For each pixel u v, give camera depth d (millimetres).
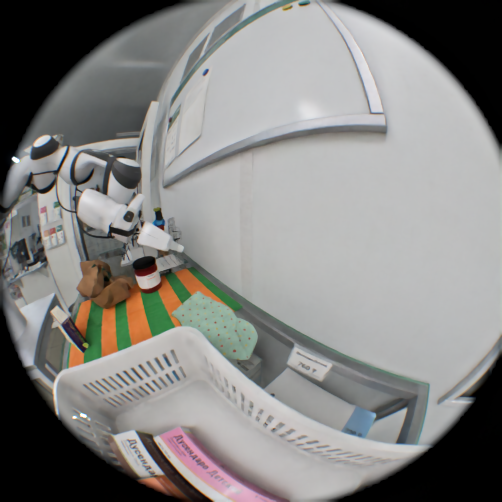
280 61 101
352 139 112
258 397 71
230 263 337
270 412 64
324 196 159
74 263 801
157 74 493
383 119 70
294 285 223
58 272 612
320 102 107
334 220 158
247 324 244
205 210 367
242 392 83
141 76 408
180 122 384
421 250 91
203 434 63
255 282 289
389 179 101
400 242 108
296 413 56
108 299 206
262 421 75
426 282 89
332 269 174
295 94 121
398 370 106
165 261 482
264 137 172
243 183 244
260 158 207
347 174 131
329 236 167
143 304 259
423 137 53
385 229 118
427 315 86
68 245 724
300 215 188
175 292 319
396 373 108
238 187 258
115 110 701
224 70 174
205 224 383
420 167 70
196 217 417
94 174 2051
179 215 540
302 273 208
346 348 174
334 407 131
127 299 261
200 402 104
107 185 222
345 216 147
